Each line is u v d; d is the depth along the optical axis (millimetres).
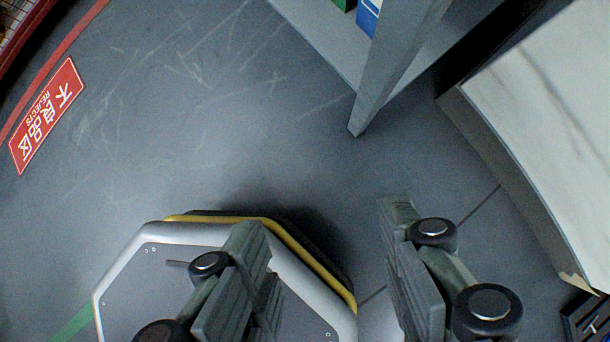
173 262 402
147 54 722
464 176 592
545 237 510
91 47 759
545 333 530
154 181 697
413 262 67
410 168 611
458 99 513
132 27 737
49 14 810
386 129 623
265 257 113
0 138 818
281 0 495
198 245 399
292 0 492
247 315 84
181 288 400
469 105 491
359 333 606
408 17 144
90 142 737
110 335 417
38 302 755
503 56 336
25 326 767
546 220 471
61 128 760
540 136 366
